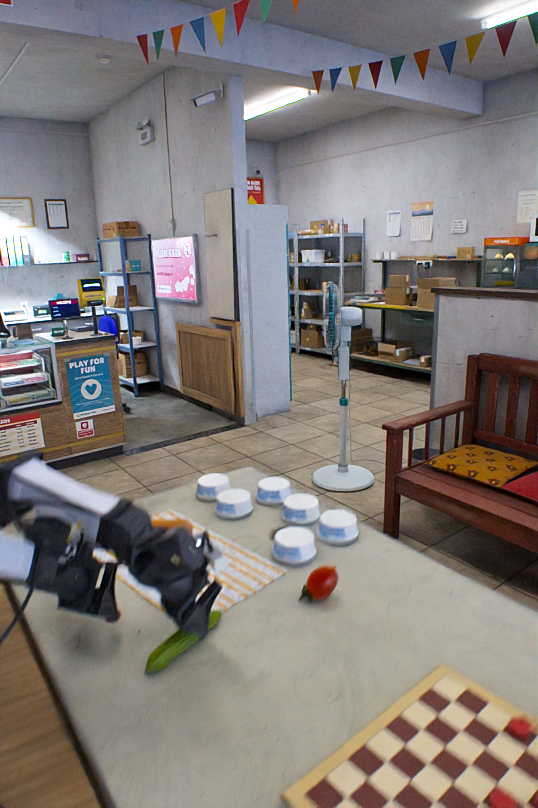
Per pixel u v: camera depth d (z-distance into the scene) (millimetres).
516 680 854
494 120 5101
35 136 5954
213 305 4537
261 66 3700
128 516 868
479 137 5277
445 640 955
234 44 3548
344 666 905
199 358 4903
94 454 3896
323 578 1055
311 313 7473
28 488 887
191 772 720
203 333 4736
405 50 4246
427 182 5874
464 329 2923
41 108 5501
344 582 1139
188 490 1614
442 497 2383
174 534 841
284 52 3782
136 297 5815
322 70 3848
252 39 3616
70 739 815
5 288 6114
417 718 782
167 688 869
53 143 6081
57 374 3592
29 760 778
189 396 5350
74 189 6328
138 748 759
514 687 841
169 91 4585
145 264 5635
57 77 4574
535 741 730
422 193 5956
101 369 3765
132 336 5819
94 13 3004
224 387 4634
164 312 5477
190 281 4834
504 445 2775
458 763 705
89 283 3654
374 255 6705
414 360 5855
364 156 6519
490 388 2789
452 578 1136
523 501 2259
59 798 719
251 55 3638
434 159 5744
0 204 5892
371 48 4193
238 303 4331
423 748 731
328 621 1019
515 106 4921
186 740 771
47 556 840
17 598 1114
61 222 6316
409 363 5827
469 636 961
